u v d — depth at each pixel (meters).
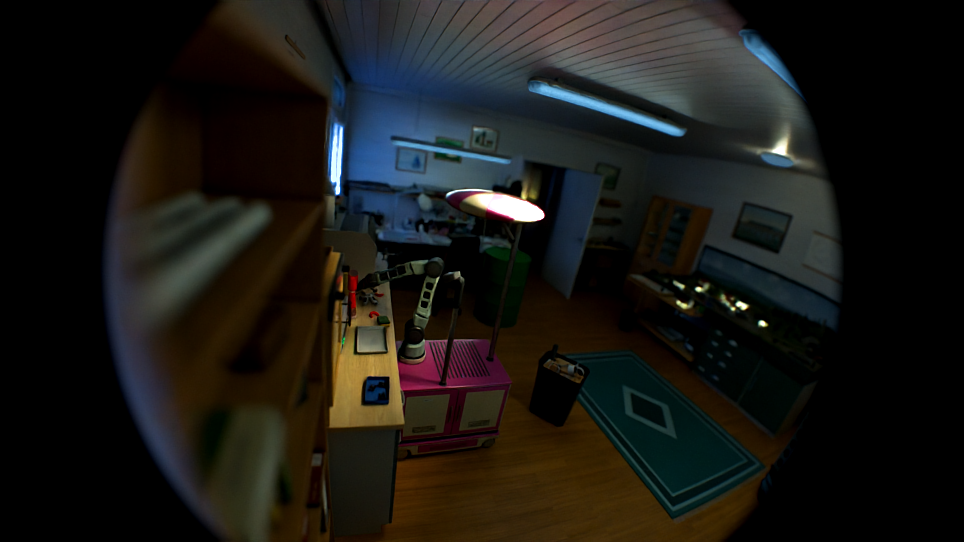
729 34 1.024
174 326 0.268
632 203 6.081
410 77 3.247
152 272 0.265
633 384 3.369
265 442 0.420
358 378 1.582
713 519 1.901
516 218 1.652
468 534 1.716
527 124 4.988
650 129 3.557
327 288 1.118
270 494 0.413
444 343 2.424
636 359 3.872
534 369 3.364
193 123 0.660
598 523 1.870
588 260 5.600
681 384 3.496
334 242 2.328
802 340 2.991
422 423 2.036
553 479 2.156
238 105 0.715
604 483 2.168
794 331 3.205
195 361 0.236
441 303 4.165
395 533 1.651
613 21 1.238
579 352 3.832
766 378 2.864
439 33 1.801
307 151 0.801
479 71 2.566
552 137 5.174
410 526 1.705
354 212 4.371
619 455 2.431
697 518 1.919
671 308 5.107
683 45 1.274
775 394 2.750
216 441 0.399
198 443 0.387
